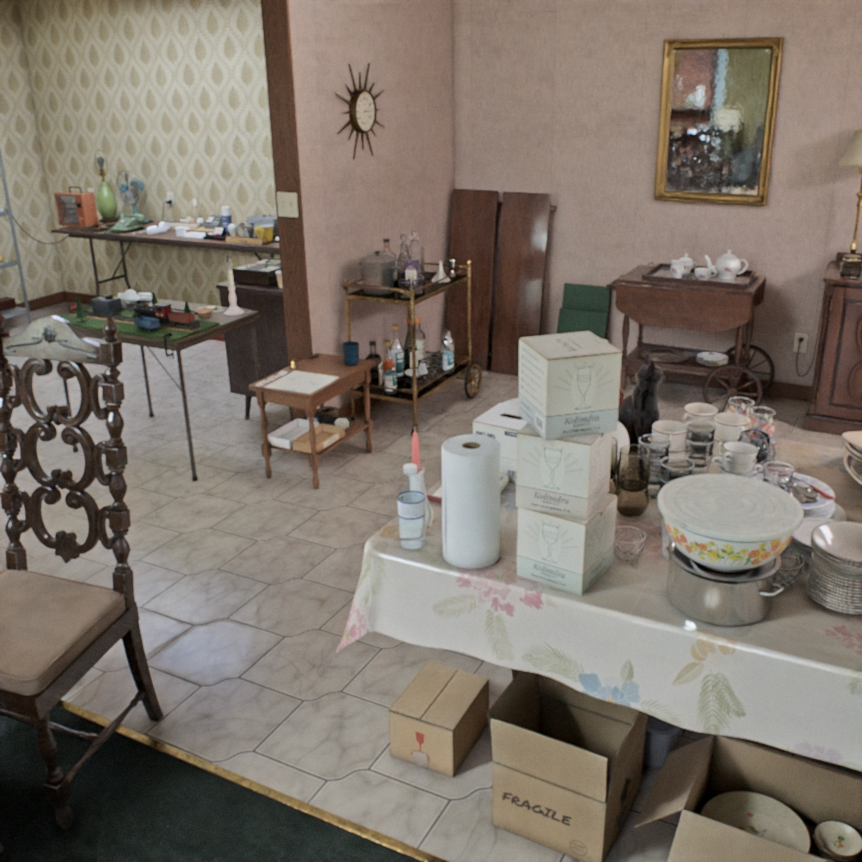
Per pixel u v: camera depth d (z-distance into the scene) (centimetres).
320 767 254.1
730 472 230.8
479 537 203.1
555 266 563.1
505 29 526.5
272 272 470.2
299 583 346.0
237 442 478.3
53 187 747.1
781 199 487.8
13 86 707.2
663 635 184.3
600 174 529.9
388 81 486.9
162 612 329.1
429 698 255.4
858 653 173.1
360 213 483.9
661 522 224.9
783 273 500.6
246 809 239.8
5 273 729.9
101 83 684.5
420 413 512.3
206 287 704.9
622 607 190.2
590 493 188.9
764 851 200.3
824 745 174.3
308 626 319.1
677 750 241.6
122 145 695.8
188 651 306.5
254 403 533.6
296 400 410.0
